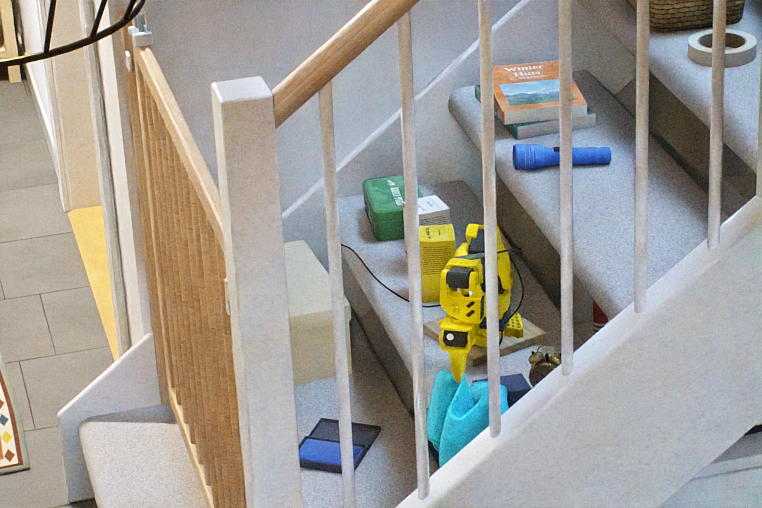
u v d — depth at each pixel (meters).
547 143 3.726
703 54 3.512
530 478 3.140
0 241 5.180
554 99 3.771
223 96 2.763
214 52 3.838
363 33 2.781
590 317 4.289
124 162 3.892
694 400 3.158
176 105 3.408
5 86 6.077
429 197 3.718
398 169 4.012
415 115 3.974
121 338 4.314
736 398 3.176
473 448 3.136
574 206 3.496
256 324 2.899
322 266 3.858
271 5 3.828
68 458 4.089
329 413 3.669
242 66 3.864
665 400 3.144
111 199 4.180
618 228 3.417
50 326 4.783
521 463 3.124
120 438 3.983
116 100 3.861
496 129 3.789
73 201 5.298
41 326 4.784
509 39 3.958
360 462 3.523
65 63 5.141
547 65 3.915
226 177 2.799
